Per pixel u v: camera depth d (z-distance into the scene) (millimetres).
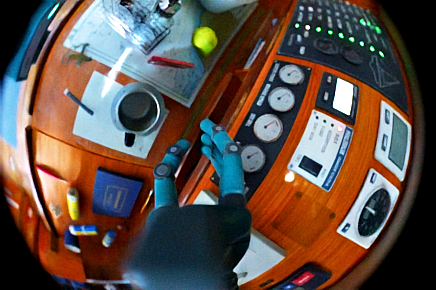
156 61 220
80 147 206
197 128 410
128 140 207
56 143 149
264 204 167
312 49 164
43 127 109
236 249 66
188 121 390
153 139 341
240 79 450
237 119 239
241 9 309
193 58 313
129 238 412
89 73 169
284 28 216
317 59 157
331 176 114
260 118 204
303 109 168
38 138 98
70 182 194
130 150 307
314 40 161
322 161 129
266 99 210
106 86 210
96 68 176
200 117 413
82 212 230
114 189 290
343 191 97
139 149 324
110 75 206
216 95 400
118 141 276
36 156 93
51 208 121
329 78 134
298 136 165
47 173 122
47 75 82
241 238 69
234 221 64
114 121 184
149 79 270
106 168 273
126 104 246
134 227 410
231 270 54
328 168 120
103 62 181
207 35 246
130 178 322
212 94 404
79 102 171
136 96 255
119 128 194
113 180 282
